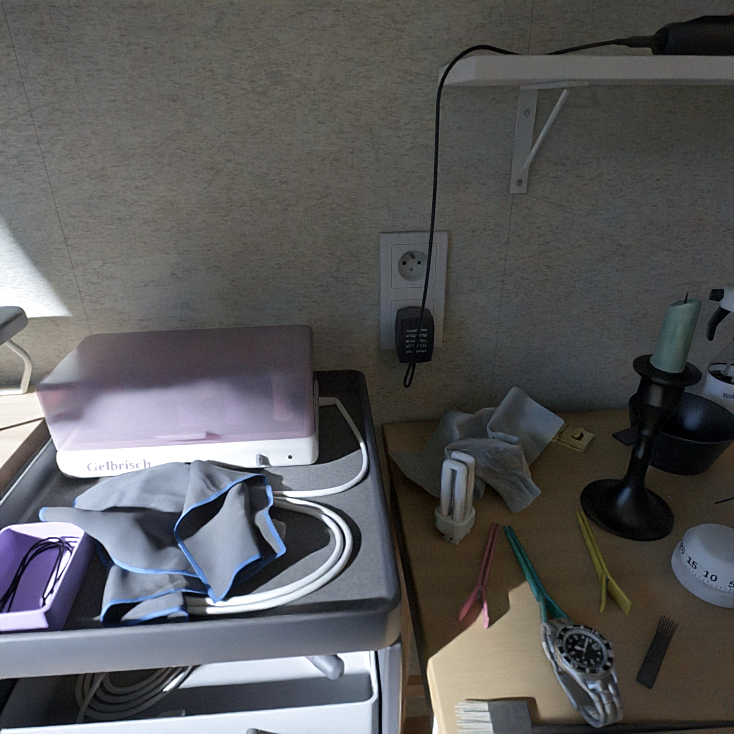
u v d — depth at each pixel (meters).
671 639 0.422
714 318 0.645
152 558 0.417
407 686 0.940
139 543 0.420
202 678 0.504
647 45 0.465
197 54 0.515
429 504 0.573
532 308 0.674
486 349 0.697
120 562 0.413
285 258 0.618
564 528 0.537
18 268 0.597
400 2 0.508
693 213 0.632
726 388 0.655
